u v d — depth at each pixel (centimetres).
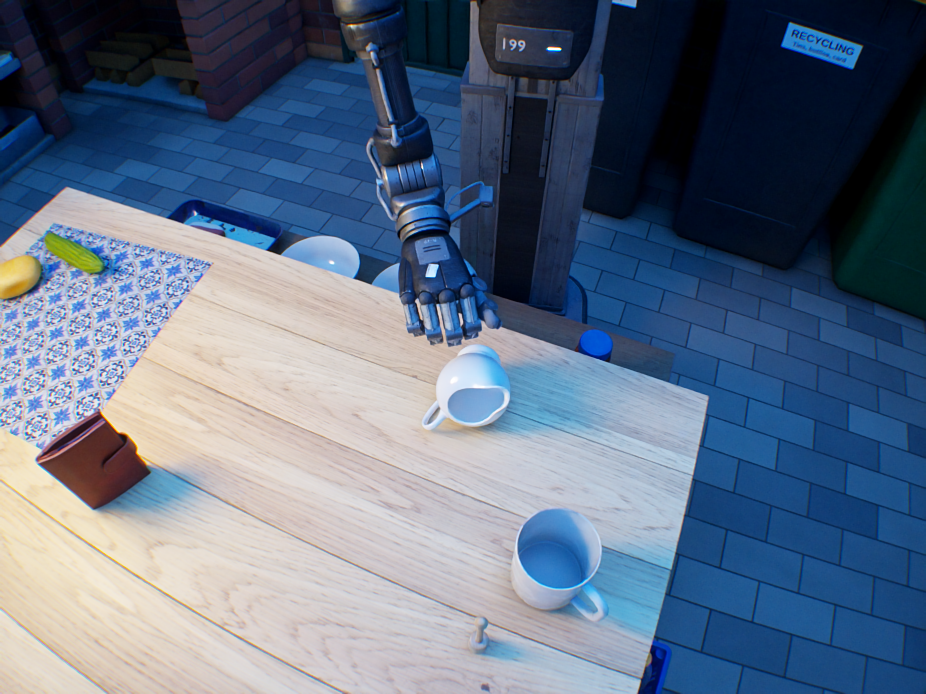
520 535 57.0
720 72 151.3
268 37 250.7
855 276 181.2
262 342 80.7
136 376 76.7
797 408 159.4
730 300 184.6
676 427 73.4
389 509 66.3
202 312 83.9
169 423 72.4
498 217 126.8
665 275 190.8
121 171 224.9
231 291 86.6
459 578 61.6
